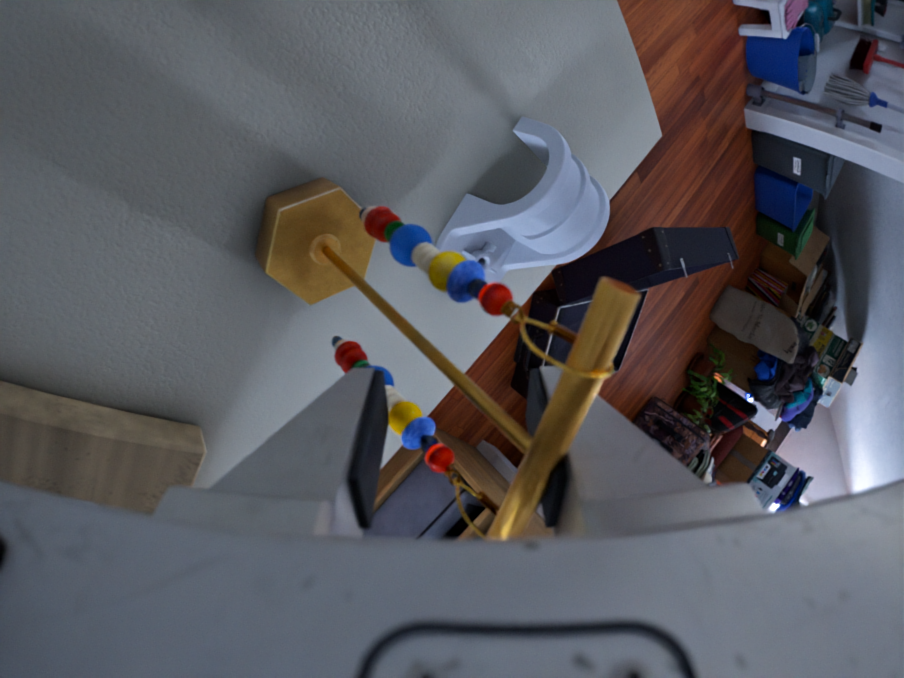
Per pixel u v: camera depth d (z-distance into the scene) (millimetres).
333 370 188
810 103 1408
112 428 128
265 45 112
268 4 106
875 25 1389
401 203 167
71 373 123
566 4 157
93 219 108
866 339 2403
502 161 182
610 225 1509
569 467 66
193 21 97
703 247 1166
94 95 92
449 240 182
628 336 1752
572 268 1283
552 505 70
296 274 138
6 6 63
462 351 227
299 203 128
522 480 70
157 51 96
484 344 234
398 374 210
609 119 204
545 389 87
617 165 224
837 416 3295
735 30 1388
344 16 119
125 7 84
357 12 121
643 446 68
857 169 1930
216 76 109
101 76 90
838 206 2389
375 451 82
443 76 149
